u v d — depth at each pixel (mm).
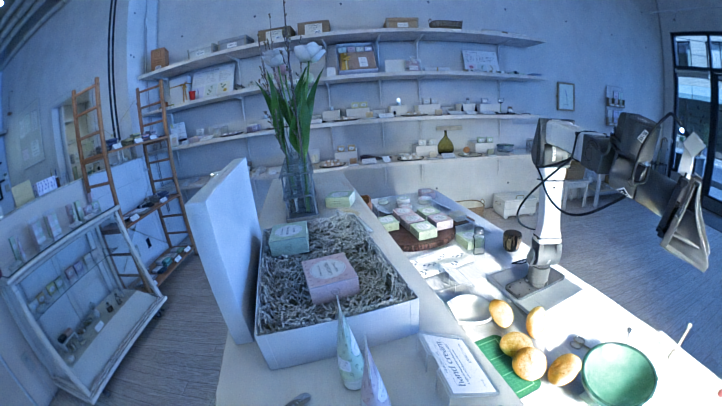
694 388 277
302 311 383
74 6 1350
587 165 423
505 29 2648
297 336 326
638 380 355
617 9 2572
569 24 2651
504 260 913
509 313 611
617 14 2600
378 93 2780
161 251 2375
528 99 2942
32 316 553
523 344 523
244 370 324
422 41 2638
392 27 2355
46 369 640
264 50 2341
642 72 2914
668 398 297
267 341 314
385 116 2491
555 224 650
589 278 1808
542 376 468
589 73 2882
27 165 1796
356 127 2873
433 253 972
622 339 494
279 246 525
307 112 772
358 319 349
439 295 774
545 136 604
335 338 346
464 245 1017
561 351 517
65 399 666
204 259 319
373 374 213
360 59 2435
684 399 271
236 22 2341
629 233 2348
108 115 1949
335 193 966
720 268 1402
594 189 3080
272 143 2826
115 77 1839
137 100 1963
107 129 1993
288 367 336
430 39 2570
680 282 1462
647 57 2835
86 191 1400
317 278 417
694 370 316
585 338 534
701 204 2657
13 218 662
